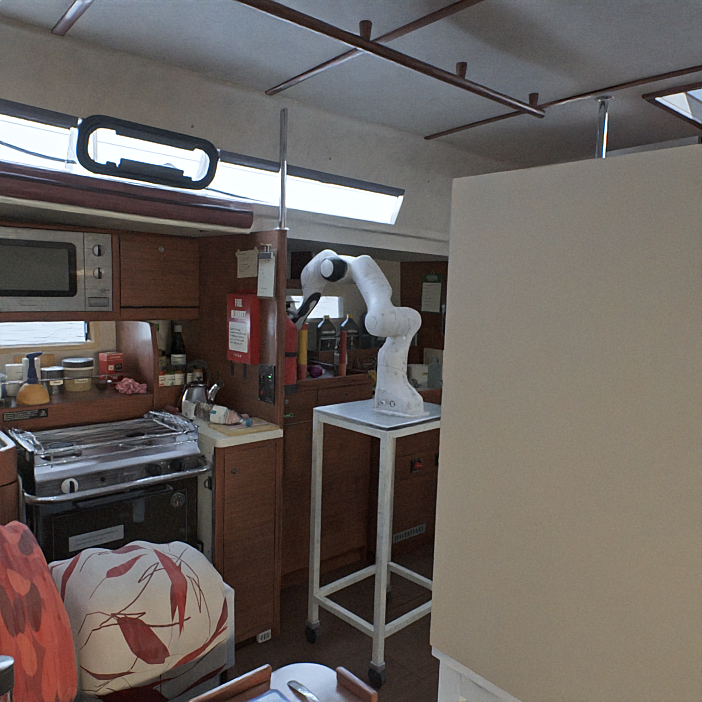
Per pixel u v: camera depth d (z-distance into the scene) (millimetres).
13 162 1800
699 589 674
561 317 784
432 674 2196
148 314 2571
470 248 889
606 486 750
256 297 2329
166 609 1050
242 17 1550
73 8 1493
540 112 2111
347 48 1733
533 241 809
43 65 1699
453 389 927
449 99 2157
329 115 2282
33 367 2231
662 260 686
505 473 863
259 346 2368
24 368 2341
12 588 911
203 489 2193
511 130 2533
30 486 1843
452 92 2086
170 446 2165
